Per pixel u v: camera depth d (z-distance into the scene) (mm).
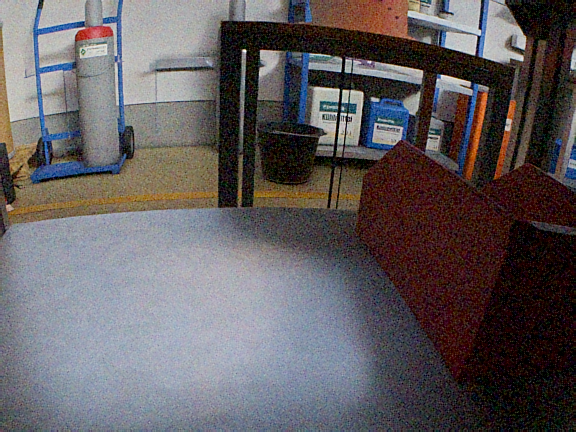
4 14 1764
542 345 286
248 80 768
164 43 2105
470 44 2141
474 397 287
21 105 2210
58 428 256
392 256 385
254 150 871
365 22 500
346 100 2086
